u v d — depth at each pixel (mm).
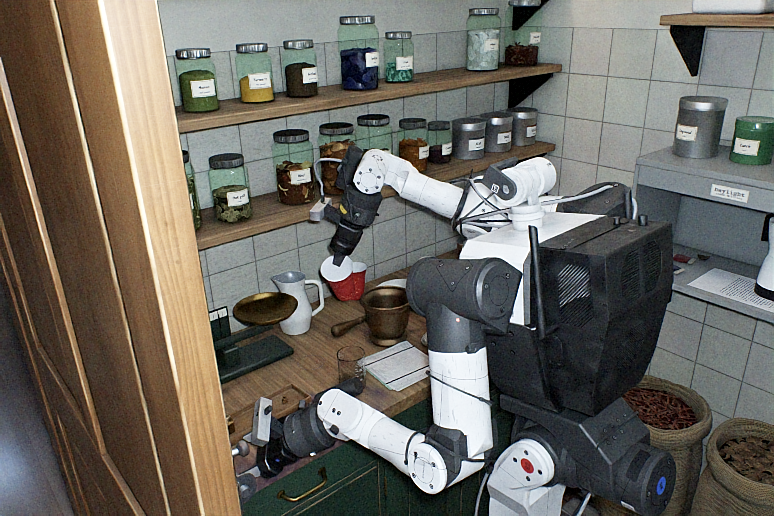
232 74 1624
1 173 1035
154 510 799
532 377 1028
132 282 534
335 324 1793
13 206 1034
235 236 1516
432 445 942
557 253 927
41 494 2428
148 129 442
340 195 1753
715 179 1566
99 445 1019
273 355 1671
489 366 1104
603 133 2104
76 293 796
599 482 1038
